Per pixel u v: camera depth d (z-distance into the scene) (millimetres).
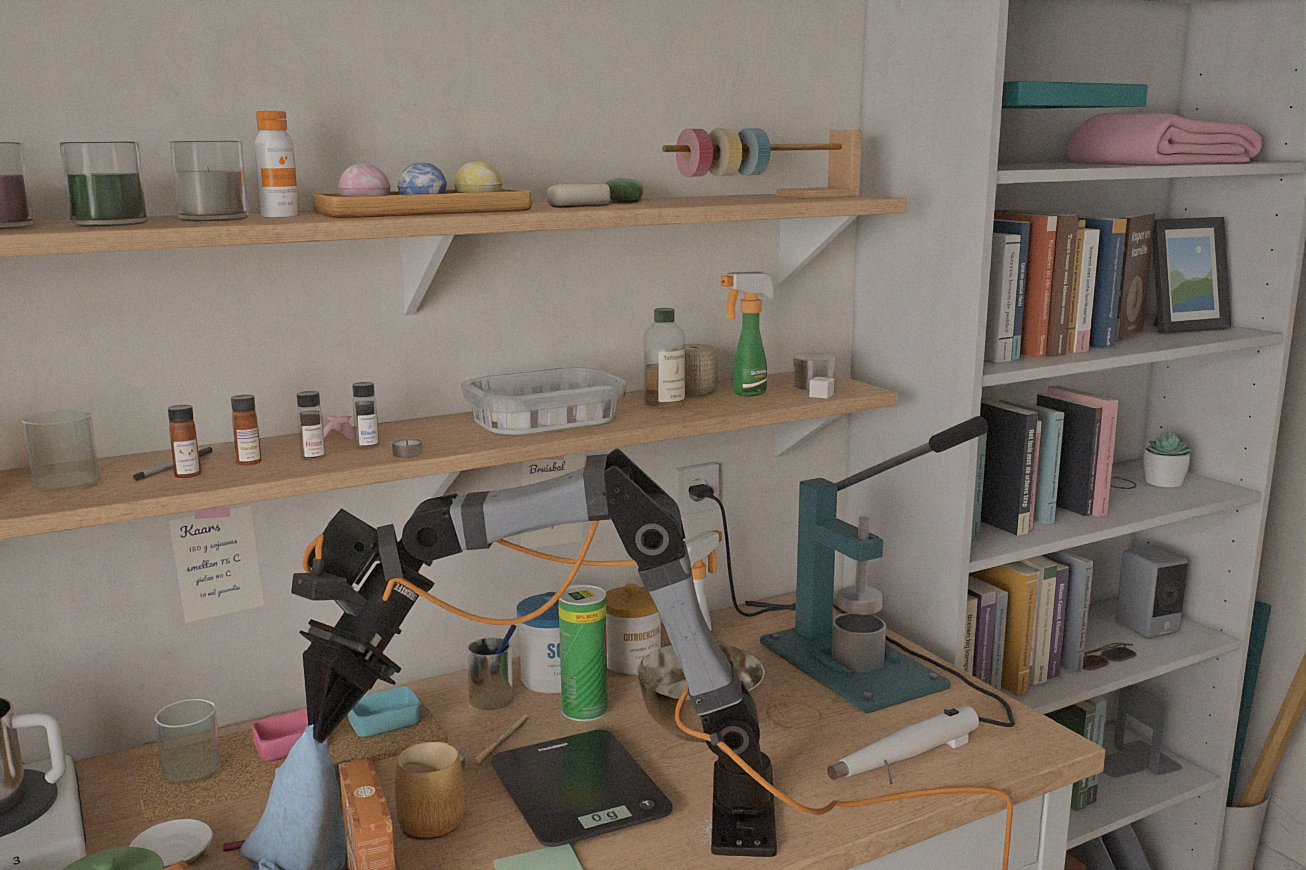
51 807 1327
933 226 1806
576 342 1762
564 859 1300
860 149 1769
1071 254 1898
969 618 1988
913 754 1480
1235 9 2143
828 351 2004
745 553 2015
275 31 1456
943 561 1887
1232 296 2224
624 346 1804
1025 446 1949
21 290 1383
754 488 1992
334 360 1586
